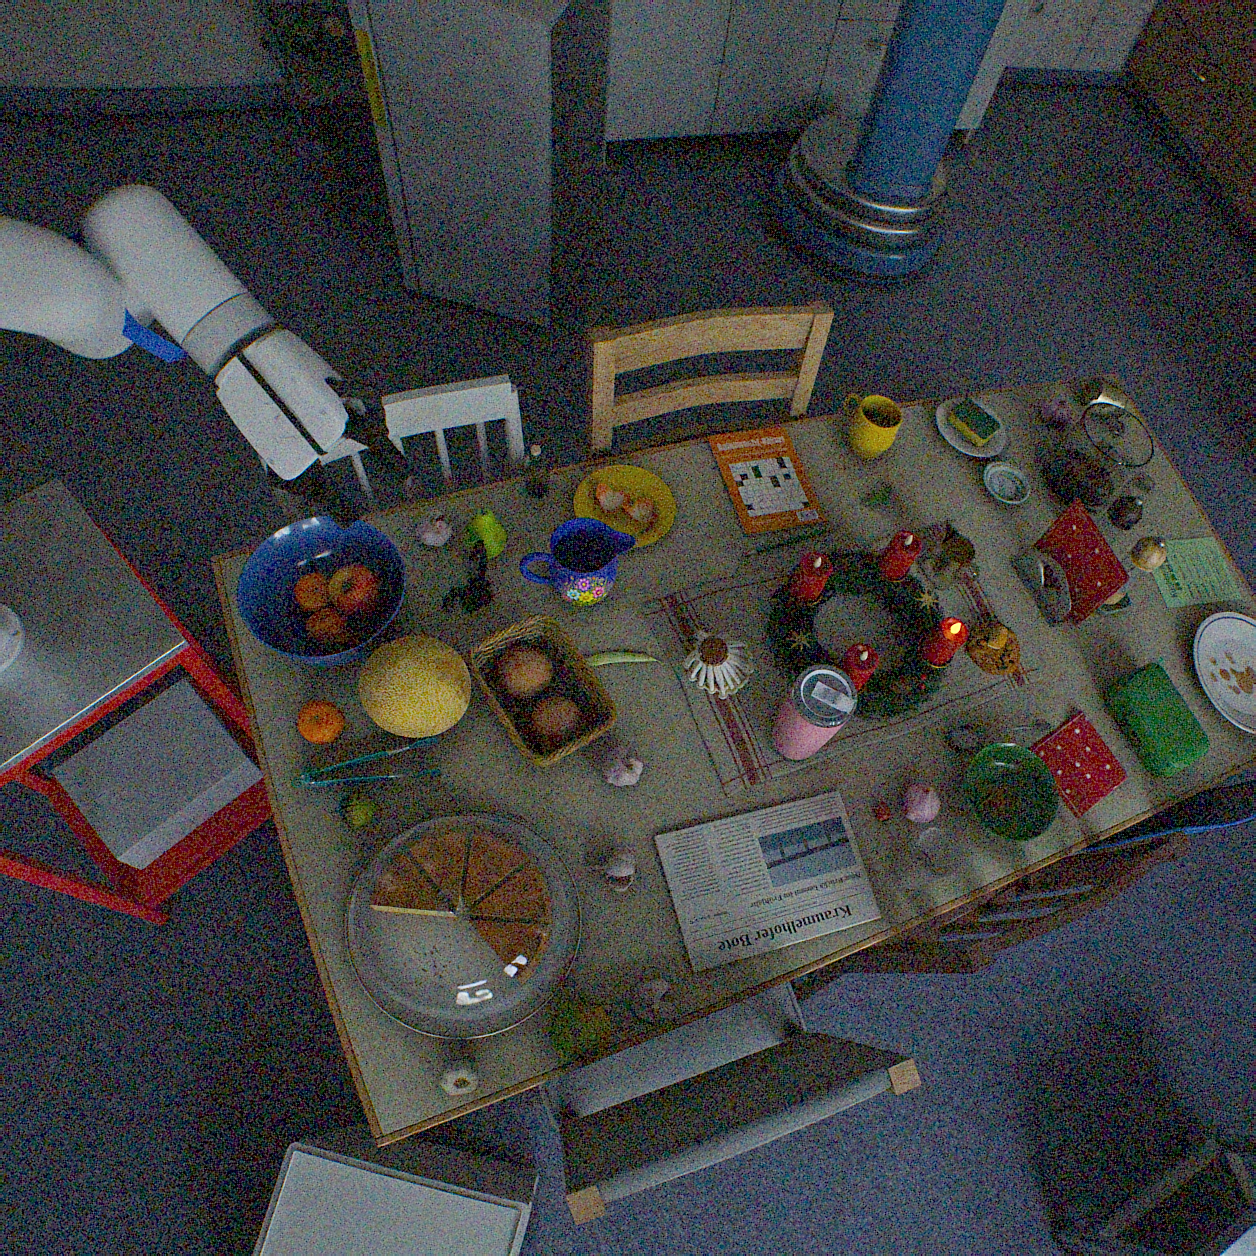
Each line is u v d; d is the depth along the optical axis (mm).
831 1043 1147
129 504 1894
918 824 1268
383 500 2045
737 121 2641
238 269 2172
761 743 1251
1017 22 2638
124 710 1748
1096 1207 1884
